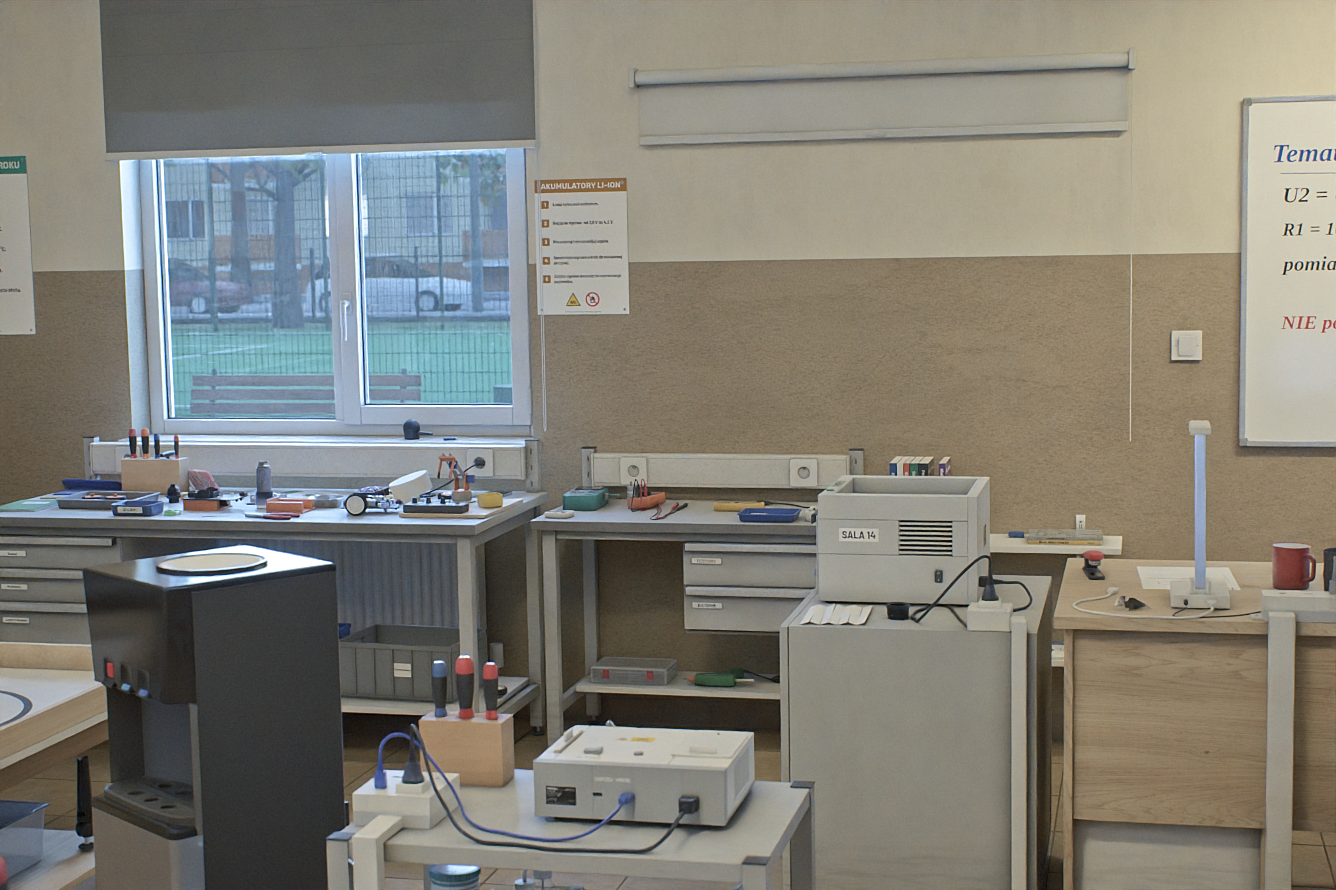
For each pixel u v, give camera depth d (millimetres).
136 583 3360
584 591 6258
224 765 3382
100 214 6575
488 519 5572
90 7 6504
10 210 6646
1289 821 4027
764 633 5732
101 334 6621
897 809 4272
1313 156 5640
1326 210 5648
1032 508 5949
